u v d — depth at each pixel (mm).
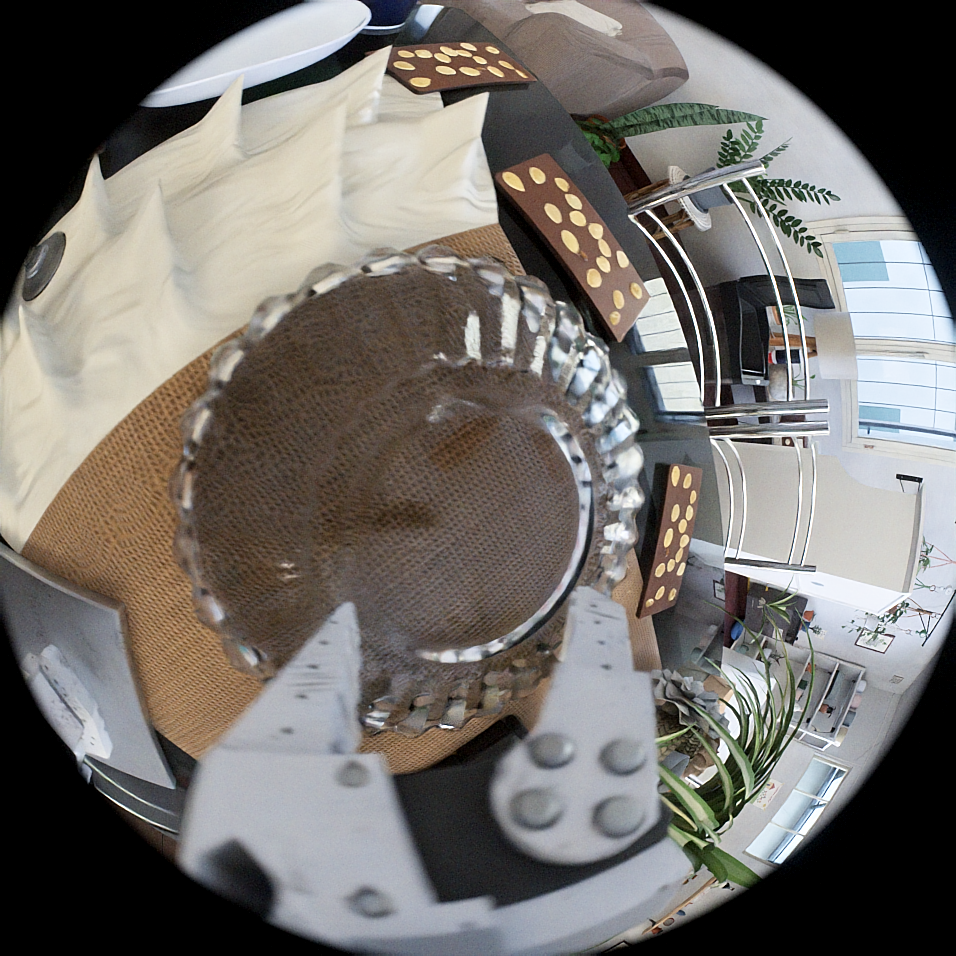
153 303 105
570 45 414
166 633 126
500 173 183
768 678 208
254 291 135
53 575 79
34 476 73
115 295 91
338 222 138
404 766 207
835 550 565
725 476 977
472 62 150
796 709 1600
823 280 466
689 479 314
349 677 70
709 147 853
